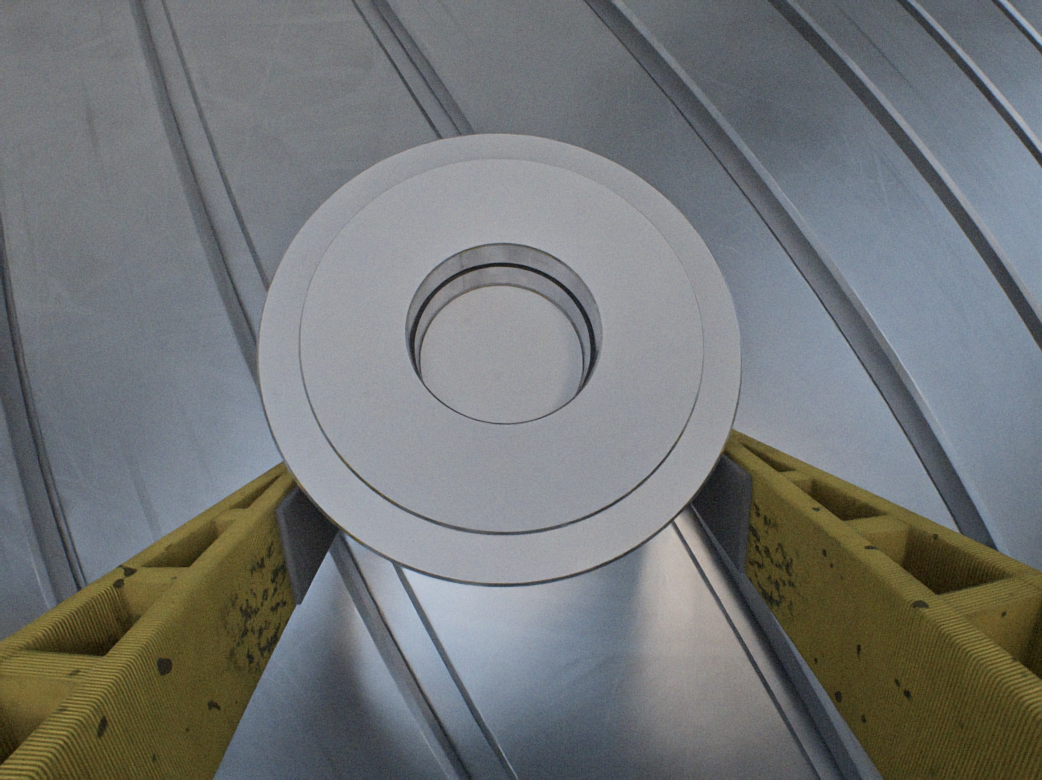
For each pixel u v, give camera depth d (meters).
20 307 0.118
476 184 0.087
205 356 0.119
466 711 0.115
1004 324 0.141
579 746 0.104
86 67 0.140
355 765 0.099
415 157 0.089
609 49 0.154
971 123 0.163
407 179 0.086
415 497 0.073
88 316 0.119
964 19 0.183
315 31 0.148
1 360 0.118
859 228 0.144
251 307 0.135
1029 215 0.155
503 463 0.076
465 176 0.087
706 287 0.087
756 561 0.073
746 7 0.166
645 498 0.077
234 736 0.098
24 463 0.112
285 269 0.082
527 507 0.074
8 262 0.121
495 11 0.155
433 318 0.094
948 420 0.130
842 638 0.052
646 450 0.078
